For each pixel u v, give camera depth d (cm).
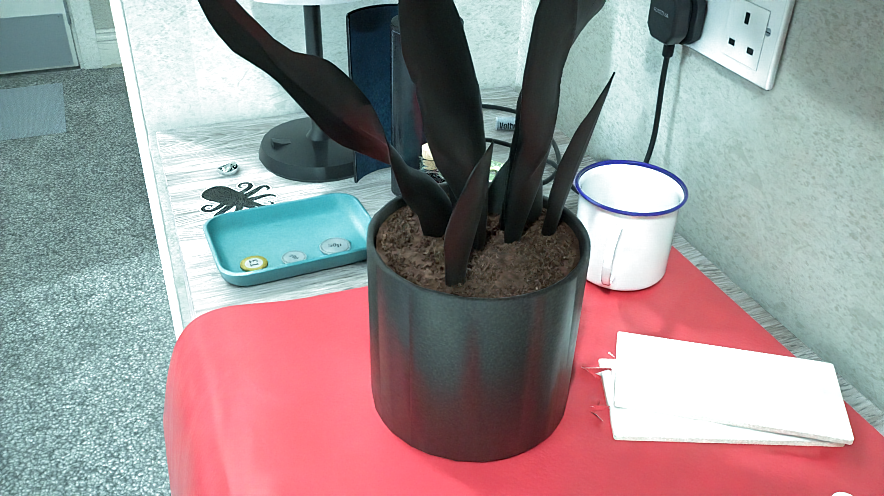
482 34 99.7
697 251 72.5
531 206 48.6
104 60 318.4
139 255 213.6
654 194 69.0
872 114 54.6
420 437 51.0
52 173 248.8
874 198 55.7
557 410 52.5
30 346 182.8
